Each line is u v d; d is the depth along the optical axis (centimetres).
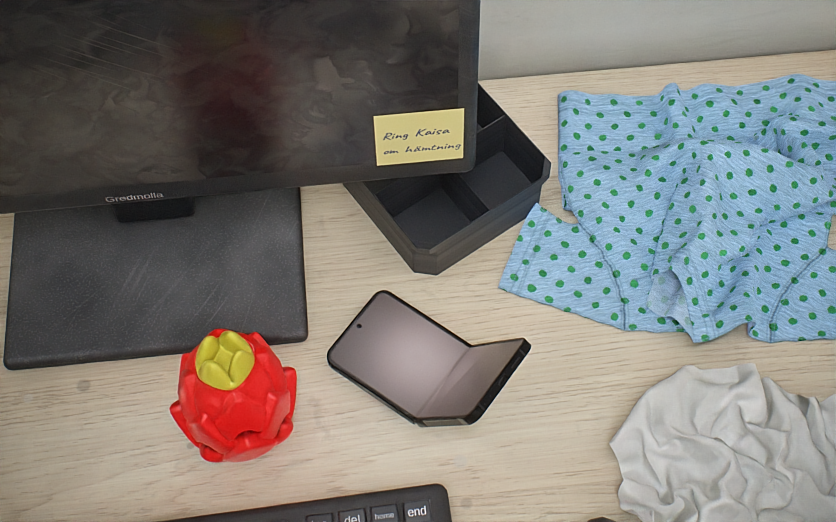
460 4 86.5
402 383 102.4
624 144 114.8
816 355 104.3
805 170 107.6
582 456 100.0
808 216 109.7
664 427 98.5
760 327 105.4
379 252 109.5
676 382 100.6
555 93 118.1
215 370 90.9
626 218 110.2
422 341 104.3
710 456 97.5
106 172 97.1
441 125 96.6
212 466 99.7
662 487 98.4
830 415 101.1
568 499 98.2
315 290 107.6
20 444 100.7
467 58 91.0
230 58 88.4
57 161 95.5
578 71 120.0
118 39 85.8
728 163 109.0
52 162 95.5
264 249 108.1
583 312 106.1
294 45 88.0
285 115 93.9
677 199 109.0
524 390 102.9
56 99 90.0
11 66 86.8
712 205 106.8
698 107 116.5
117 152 95.4
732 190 109.1
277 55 88.6
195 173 98.4
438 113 95.5
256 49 87.9
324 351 104.7
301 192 112.7
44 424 101.6
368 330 104.8
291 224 109.4
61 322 104.7
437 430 101.1
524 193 107.3
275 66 89.5
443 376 102.8
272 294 105.9
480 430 101.1
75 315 105.0
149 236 108.8
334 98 92.9
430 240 109.9
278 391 95.2
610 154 112.9
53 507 98.1
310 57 89.2
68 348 103.5
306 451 100.3
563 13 113.5
